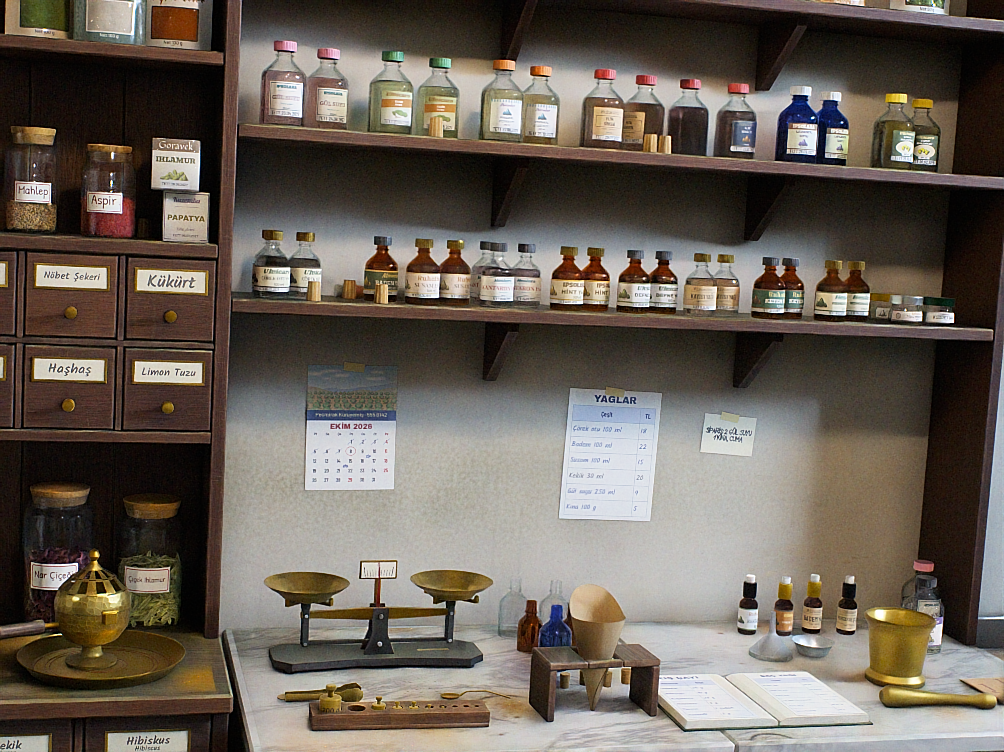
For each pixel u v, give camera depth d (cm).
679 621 262.6
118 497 233.6
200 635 223.4
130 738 196.0
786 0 234.1
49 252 209.7
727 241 256.3
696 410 258.6
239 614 242.4
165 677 202.8
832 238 261.3
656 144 235.8
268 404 239.5
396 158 240.0
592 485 255.2
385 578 229.0
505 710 209.1
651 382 255.8
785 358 261.7
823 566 268.6
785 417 263.1
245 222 235.1
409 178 240.9
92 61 217.7
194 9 217.8
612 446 255.3
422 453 247.0
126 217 215.6
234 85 213.2
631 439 256.0
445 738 196.6
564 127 246.5
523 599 254.6
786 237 259.0
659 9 239.7
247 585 242.1
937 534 266.3
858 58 258.4
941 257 267.2
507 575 253.4
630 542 258.4
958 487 260.1
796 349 262.1
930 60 262.0
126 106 226.9
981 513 254.3
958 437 260.5
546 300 249.3
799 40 255.2
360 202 239.3
